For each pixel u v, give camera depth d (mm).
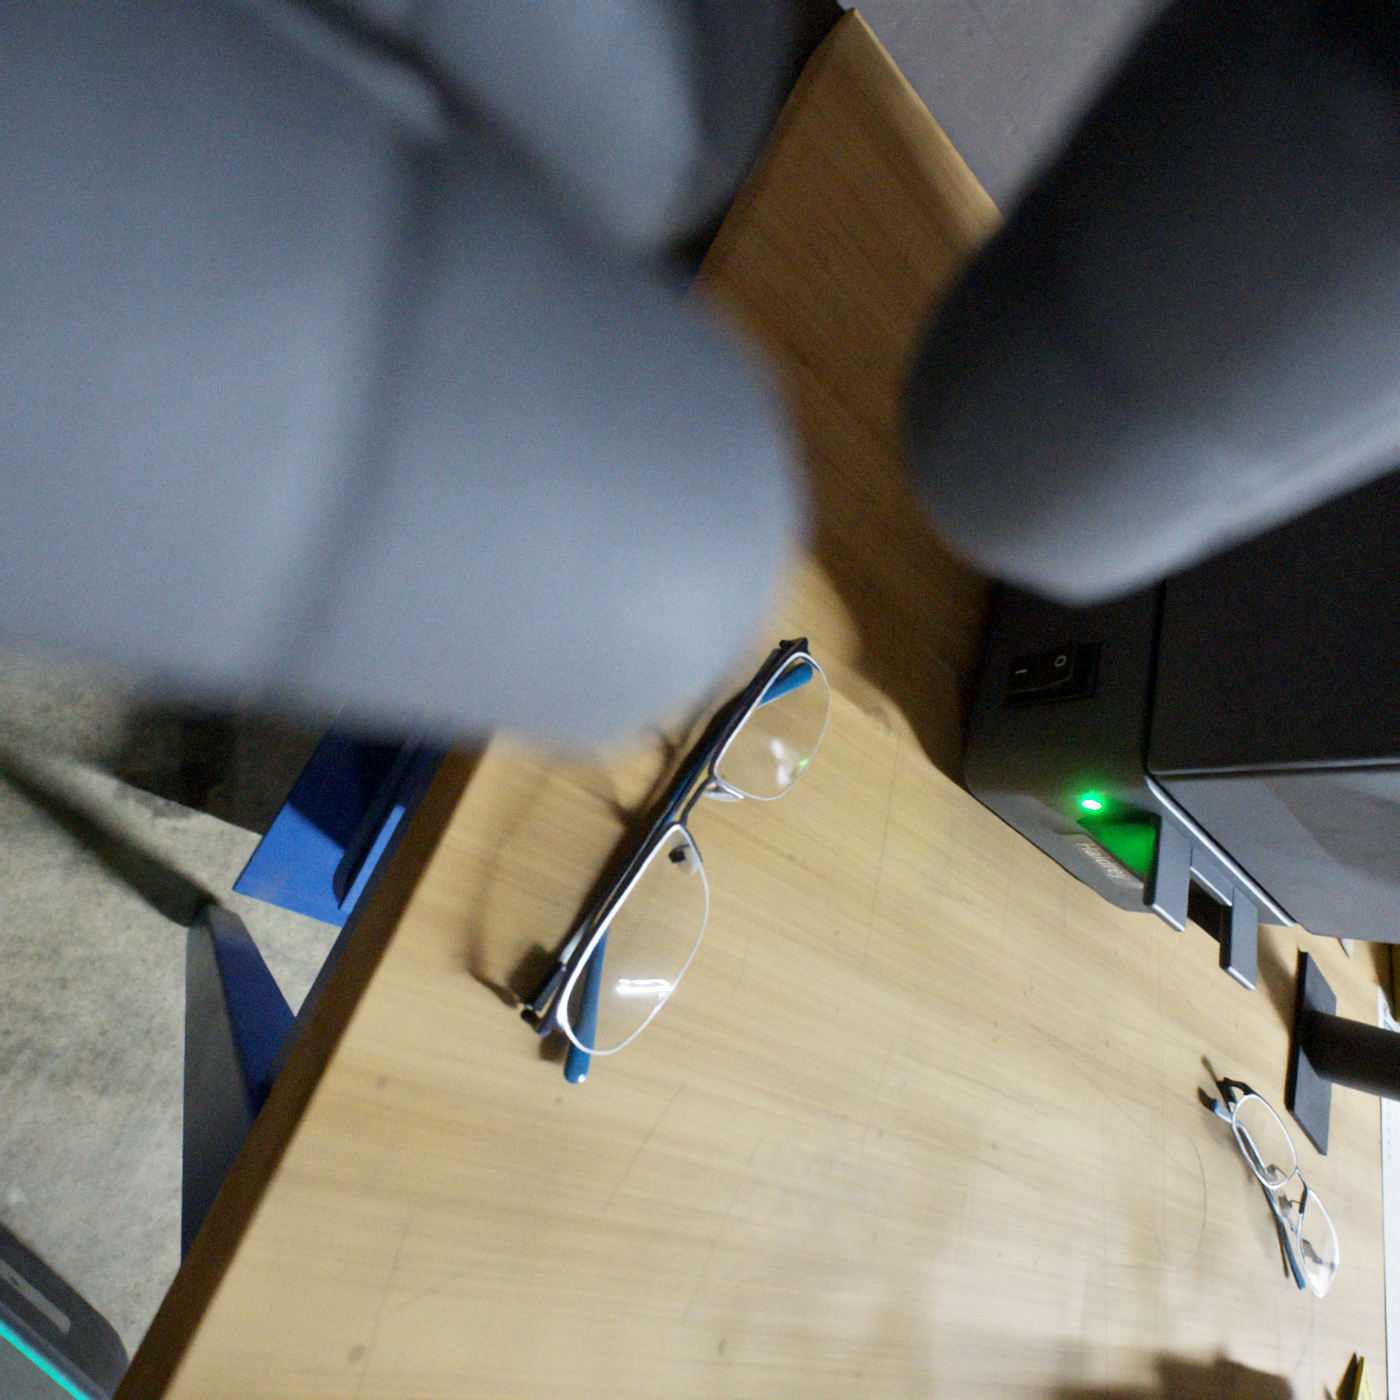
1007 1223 253
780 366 252
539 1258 159
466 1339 148
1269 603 206
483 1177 155
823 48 316
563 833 178
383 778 829
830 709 240
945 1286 231
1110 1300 282
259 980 479
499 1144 158
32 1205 743
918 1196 230
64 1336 662
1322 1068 427
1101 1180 291
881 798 249
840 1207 211
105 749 833
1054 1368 256
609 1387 164
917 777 262
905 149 325
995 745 254
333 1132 140
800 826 224
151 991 824
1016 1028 274
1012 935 281
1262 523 222
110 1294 767
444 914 159
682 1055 188
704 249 450
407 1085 149
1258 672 198
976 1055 257
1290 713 187
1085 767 227
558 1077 168
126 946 817
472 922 162
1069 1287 268
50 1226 748
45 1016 770
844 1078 219
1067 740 233
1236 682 202
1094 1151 291
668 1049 186
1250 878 247
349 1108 142
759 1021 204
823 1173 209
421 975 154
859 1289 210
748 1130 196
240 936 664
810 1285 200
